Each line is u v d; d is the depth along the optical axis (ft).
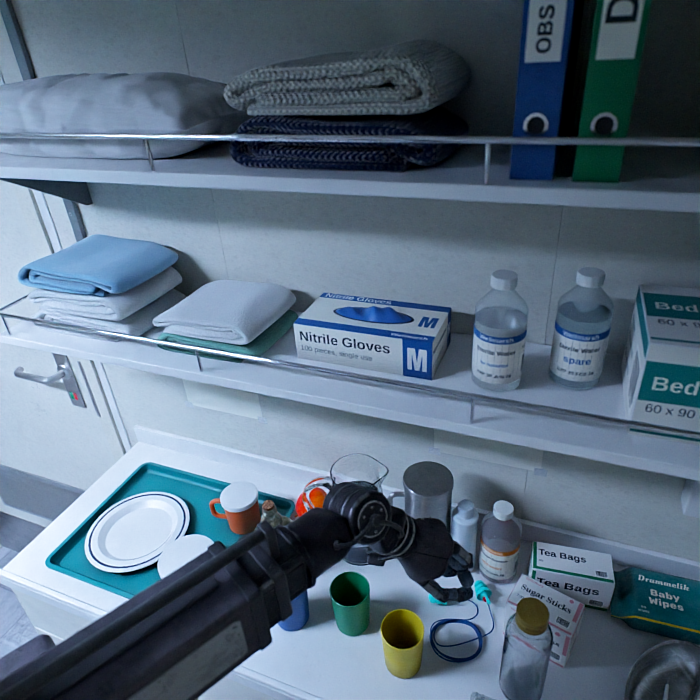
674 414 2.278
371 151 2.195
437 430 3.669
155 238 3.770
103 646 1.729
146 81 2.592
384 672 3.117
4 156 3.060
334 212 3.161
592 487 3.434
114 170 2.567
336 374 2.685
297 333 3.023
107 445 5.313
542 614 2.654
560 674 3.047
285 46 2.800
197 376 3.056
